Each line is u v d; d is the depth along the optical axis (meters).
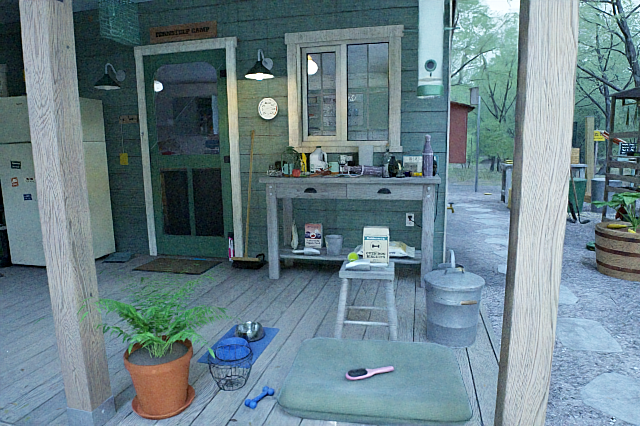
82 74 4.210
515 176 1.138
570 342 2.245
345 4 3.495
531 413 1.162
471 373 1.996
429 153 3.036
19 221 3.761
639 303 2.780
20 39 4.304
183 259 4.094
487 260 3.965
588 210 6.968
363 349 2.037
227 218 4.044
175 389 1.669
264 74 3.643
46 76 1.347
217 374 1.998
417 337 2.369
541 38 1.001
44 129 1.383
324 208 3.836
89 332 1.543
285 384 1.718
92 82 4.179
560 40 0.992
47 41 1.325
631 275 3.243
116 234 4.414
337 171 3.537
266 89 3.774
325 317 2.677
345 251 3.587
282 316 2.702
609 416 1.605
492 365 2.038
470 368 2.039
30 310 2.803
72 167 1.449
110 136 4.233
